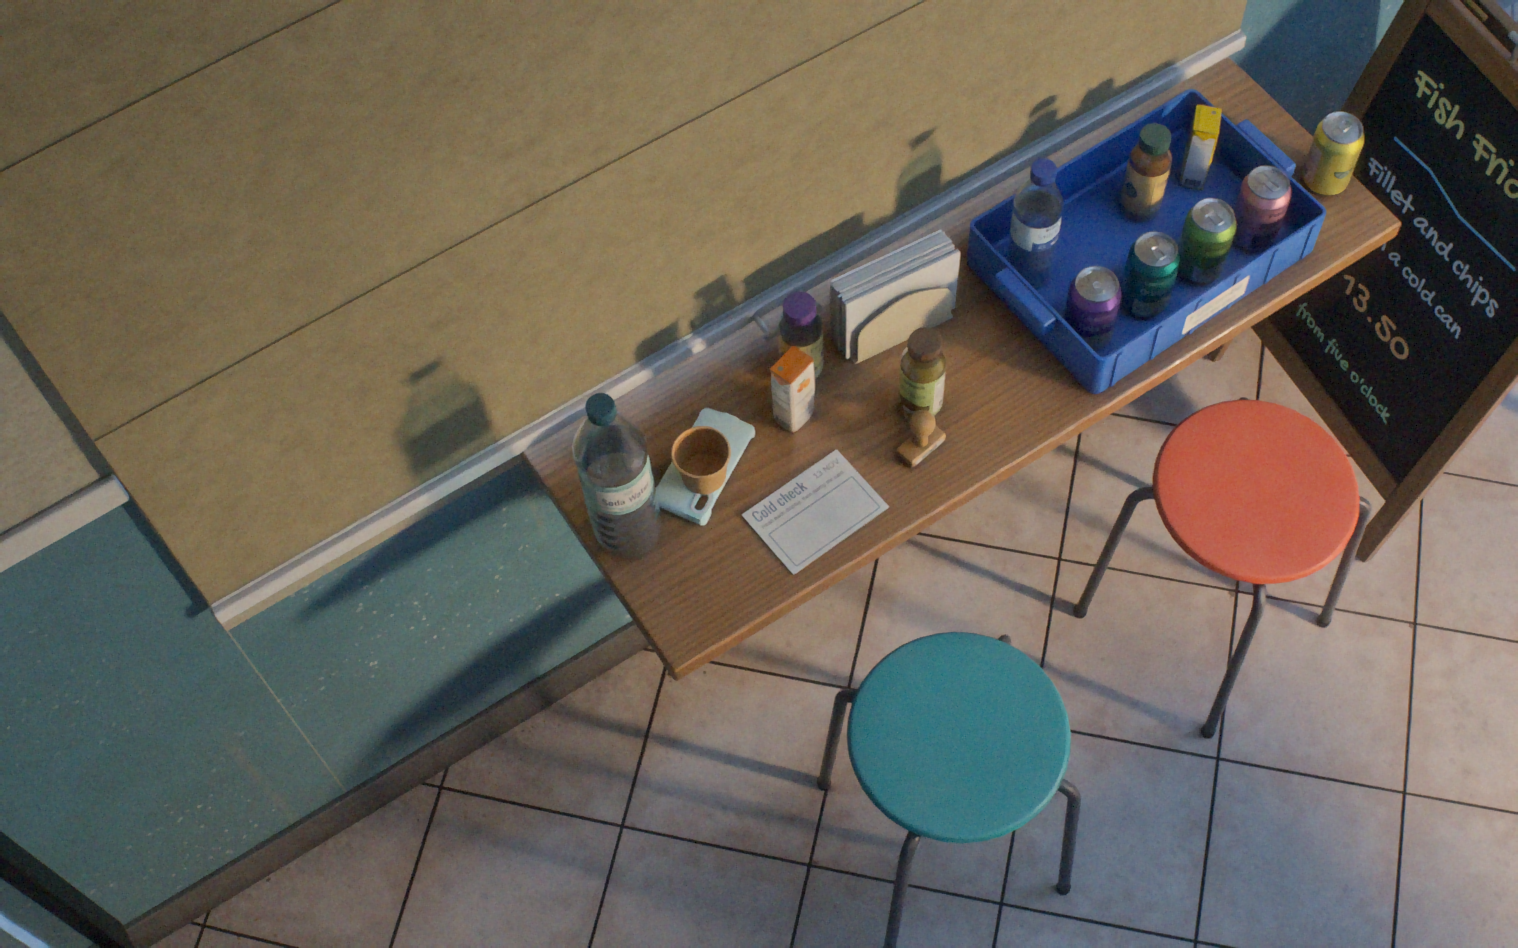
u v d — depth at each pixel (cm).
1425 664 285.9
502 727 283.1
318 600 225.2
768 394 226.3
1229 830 273.7
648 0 173.8
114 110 145.8
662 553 215.8
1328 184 235.7
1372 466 286.2
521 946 268.5
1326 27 266.9
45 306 157.5
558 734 285.2
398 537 225.0
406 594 236.8
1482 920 265.0
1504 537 296.6
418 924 270.6
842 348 227.0
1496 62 241.1
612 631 282.5
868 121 211.8
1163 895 269.1
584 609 270.9
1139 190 231.1
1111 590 294.4
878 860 273.4
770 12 186.0
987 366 227.3
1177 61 244.1
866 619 293.3
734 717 285.6
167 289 165.2
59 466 177.4
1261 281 230.4
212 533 198.0
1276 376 313.6
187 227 160.7
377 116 164.3
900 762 233.9
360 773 269.0
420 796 280.7
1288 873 270.0
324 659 237.2
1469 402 263.7
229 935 270.4
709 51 185.2
